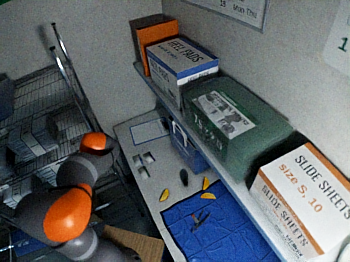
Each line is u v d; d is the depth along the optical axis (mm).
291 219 527
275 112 749
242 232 1117
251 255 1026
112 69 1451
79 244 582
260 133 684
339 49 450
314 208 502
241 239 1091
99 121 1706
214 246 1081
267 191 608
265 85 777
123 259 807
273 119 724
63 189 530
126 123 1800
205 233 1135
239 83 926
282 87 700
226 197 1266
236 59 870
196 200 1277
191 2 965
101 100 1582
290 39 580
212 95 834
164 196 1299
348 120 508
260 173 614
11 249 1906
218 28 883
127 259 931
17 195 1166
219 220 1178
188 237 1128
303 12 495
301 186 550
